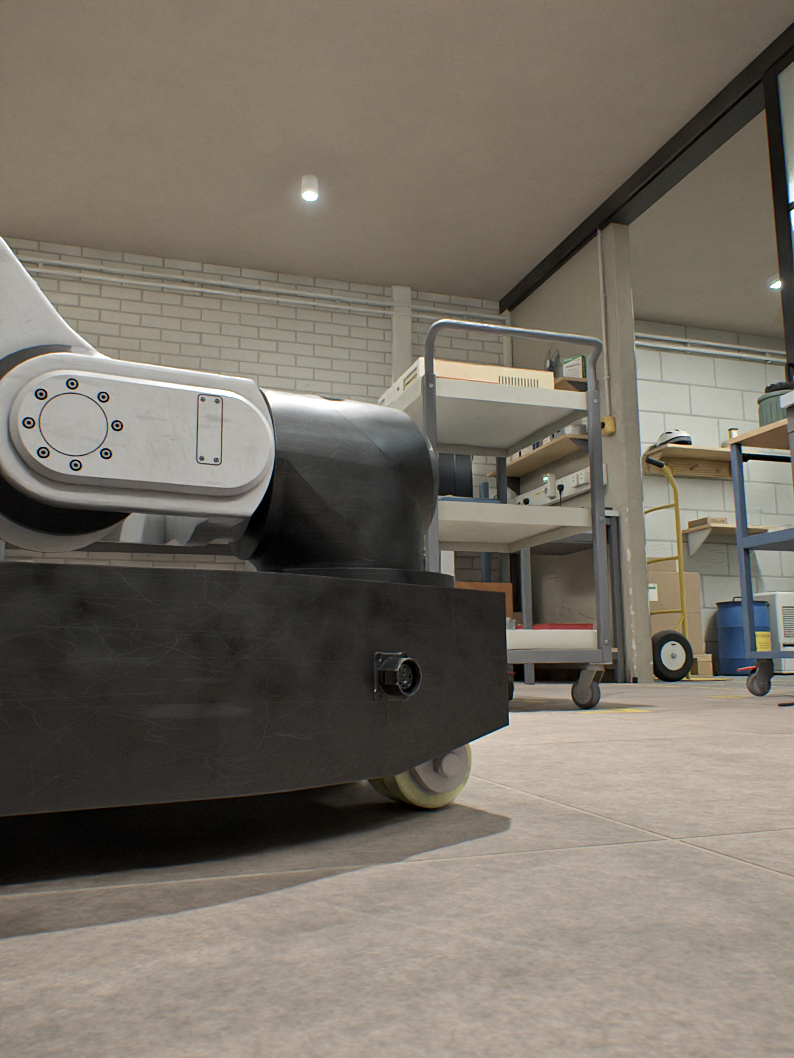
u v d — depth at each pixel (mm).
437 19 3142
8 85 3478
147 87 3498
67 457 587
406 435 760
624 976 313
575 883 444
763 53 3317
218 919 387
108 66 3373
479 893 427
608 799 709
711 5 3086
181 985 309
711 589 5791
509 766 934
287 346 5120
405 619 592
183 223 4583
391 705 572
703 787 770
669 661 4229
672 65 3397
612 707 2053
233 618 497
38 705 443
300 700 516
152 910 403
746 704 2131
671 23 3172
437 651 613
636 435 4296
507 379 2177
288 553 711
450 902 411
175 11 3091
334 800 716
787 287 3163
